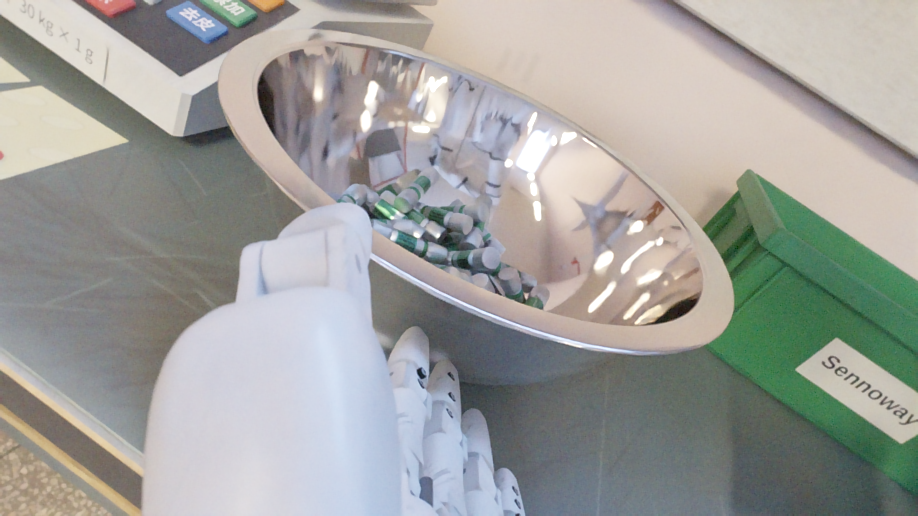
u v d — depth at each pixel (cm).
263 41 27.0
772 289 45.4
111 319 22.6
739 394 46.1
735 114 65.8
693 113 67.3
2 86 30.1
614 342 18.7
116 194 28.1
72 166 28.1
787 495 37.9
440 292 16.7
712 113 66.6
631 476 31.3
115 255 25.2
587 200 38.6
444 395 17.2
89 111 32.1
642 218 35.2
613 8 65.7
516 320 17.3
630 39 66.4
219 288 26.8
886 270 59.2
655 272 32.0
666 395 40.1
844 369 45.8
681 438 36.8
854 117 59.8
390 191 38.7
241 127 19.5
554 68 70.8
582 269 37.1
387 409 5.6
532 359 21.7
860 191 64.6
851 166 63.9
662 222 33.8
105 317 22.6
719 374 47.1
